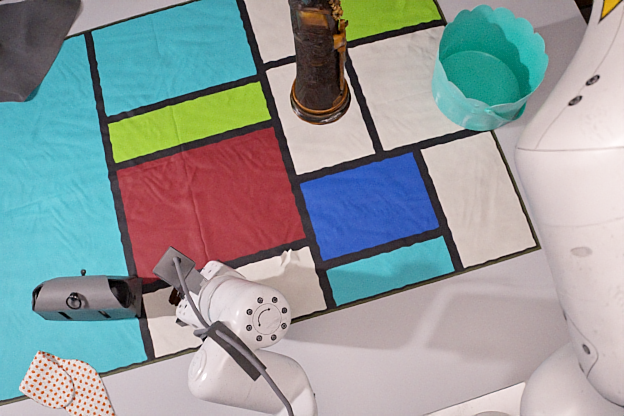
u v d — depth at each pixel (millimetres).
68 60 1148
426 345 986
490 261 1022
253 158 1081
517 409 943
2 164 1088
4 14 1177
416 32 1150
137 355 987
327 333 994
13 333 999
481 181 1062
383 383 970
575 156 271
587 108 279
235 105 1111
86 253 1037
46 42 1160
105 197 1065
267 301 720
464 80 1114
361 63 1132
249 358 677
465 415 943
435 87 1070
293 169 1074
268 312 721
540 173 287
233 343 688
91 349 990
